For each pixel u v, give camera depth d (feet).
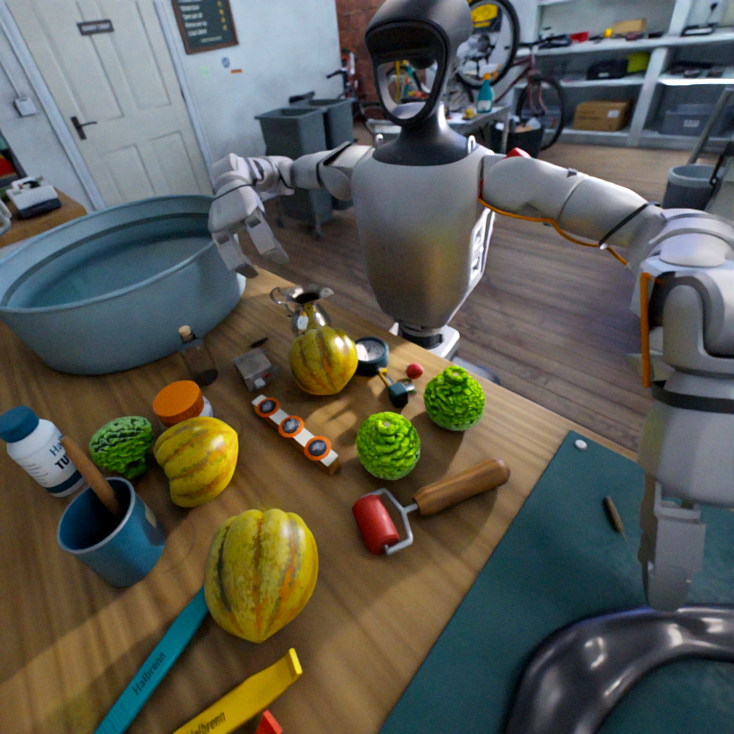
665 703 0.866
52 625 1.187
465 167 1.673
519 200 1.561
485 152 1.724
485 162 1.672
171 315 2.040
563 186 1.467
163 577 1.249
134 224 3.054
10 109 7.782
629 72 11.331
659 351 4.796
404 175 1.799
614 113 11.533
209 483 1.291
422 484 1.365
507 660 0.961
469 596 1.077
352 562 1.201
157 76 9.351
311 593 1.055
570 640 0.941
